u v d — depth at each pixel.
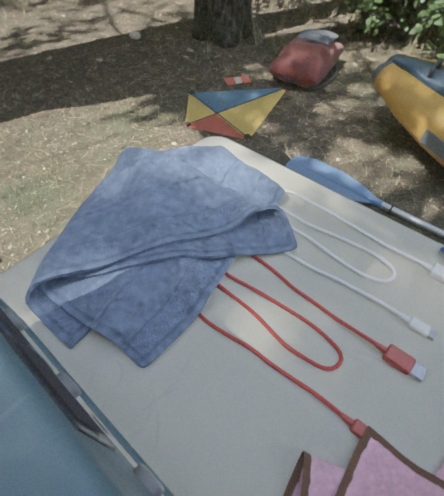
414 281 0.347
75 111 1.890
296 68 1.936
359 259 0.365
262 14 2.818
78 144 1.694
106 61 2.285
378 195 1.442
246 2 2.341
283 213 0.380
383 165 1.567
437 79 1.430
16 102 1.959
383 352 0.297
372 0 2.159
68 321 0.317
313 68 1.894
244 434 0.262
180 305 0.323
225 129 1.747
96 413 0.249
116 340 0.294
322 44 1.986
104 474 0.092
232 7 2.273
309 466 0.238
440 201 1.417
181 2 3.002
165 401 0.277
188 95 1.971
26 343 0.164
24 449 0.092
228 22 2.311
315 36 2.002
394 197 1.434
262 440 0.259
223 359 0.299
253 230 0.379
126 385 0.286
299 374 0.290
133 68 2.214
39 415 0.098
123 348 0.300
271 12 2.845
